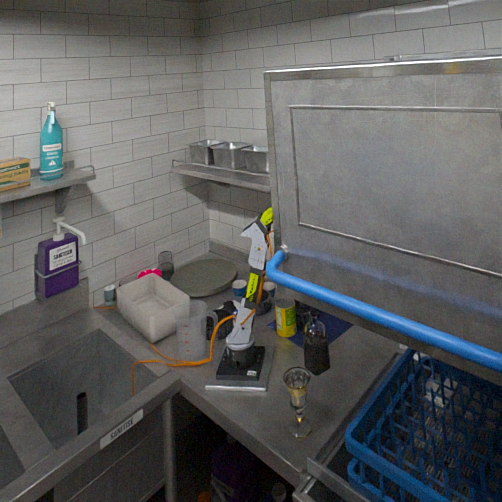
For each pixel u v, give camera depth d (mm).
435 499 839
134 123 2060
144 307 1766
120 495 1192
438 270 762
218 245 2250
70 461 1070
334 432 1118
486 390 1215
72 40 1882
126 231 1962
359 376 1307
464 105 742
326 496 1029
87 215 1838
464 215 735
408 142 809
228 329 1544
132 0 2135
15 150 1661
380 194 845
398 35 1609
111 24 2033
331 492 1045
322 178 943
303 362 1386
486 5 1400
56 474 1043
